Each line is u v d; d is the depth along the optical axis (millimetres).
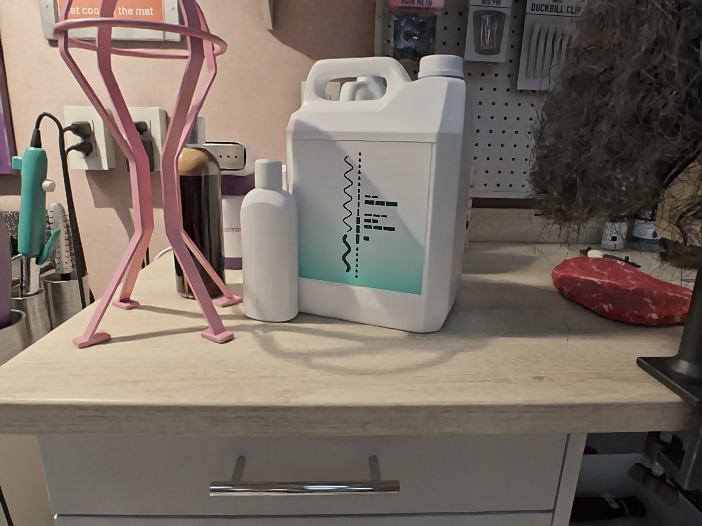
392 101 436
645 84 257
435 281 448
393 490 393
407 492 447
